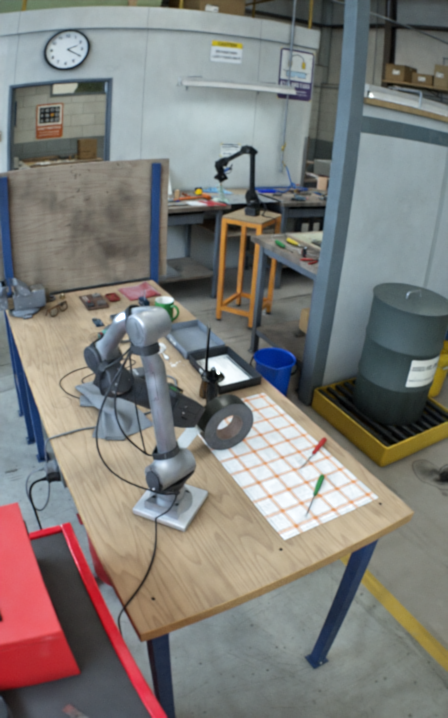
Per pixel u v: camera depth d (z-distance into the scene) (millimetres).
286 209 4667
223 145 4769
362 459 2818
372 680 1610
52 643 610
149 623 917
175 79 4177
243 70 4436
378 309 2699
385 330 2680
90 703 635
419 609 1913
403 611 1908
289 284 5215
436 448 2934
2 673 593
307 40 4529
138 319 983
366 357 2870
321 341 3032
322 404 3133
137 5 4072
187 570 1047
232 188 5065
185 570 1047
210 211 4300
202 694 1553
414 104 2929
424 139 2676
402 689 1558
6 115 3590
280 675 1643
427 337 2604
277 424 1544
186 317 2180
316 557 1099
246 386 1710
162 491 1121
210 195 4658
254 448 1436
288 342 3552
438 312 2569
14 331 1972
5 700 601
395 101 2831
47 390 1617
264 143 4977
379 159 2587
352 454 2854
